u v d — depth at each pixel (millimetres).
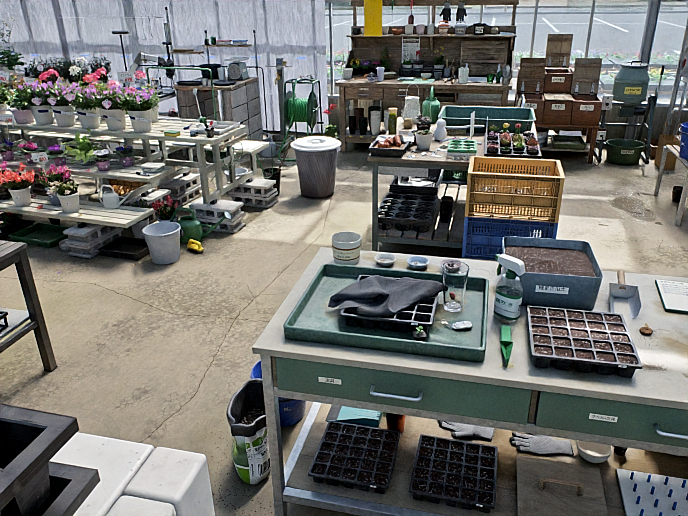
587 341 1672
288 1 6834
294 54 7070
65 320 3487
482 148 4003
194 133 4425
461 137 4297
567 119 6160
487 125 4316
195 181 5459
